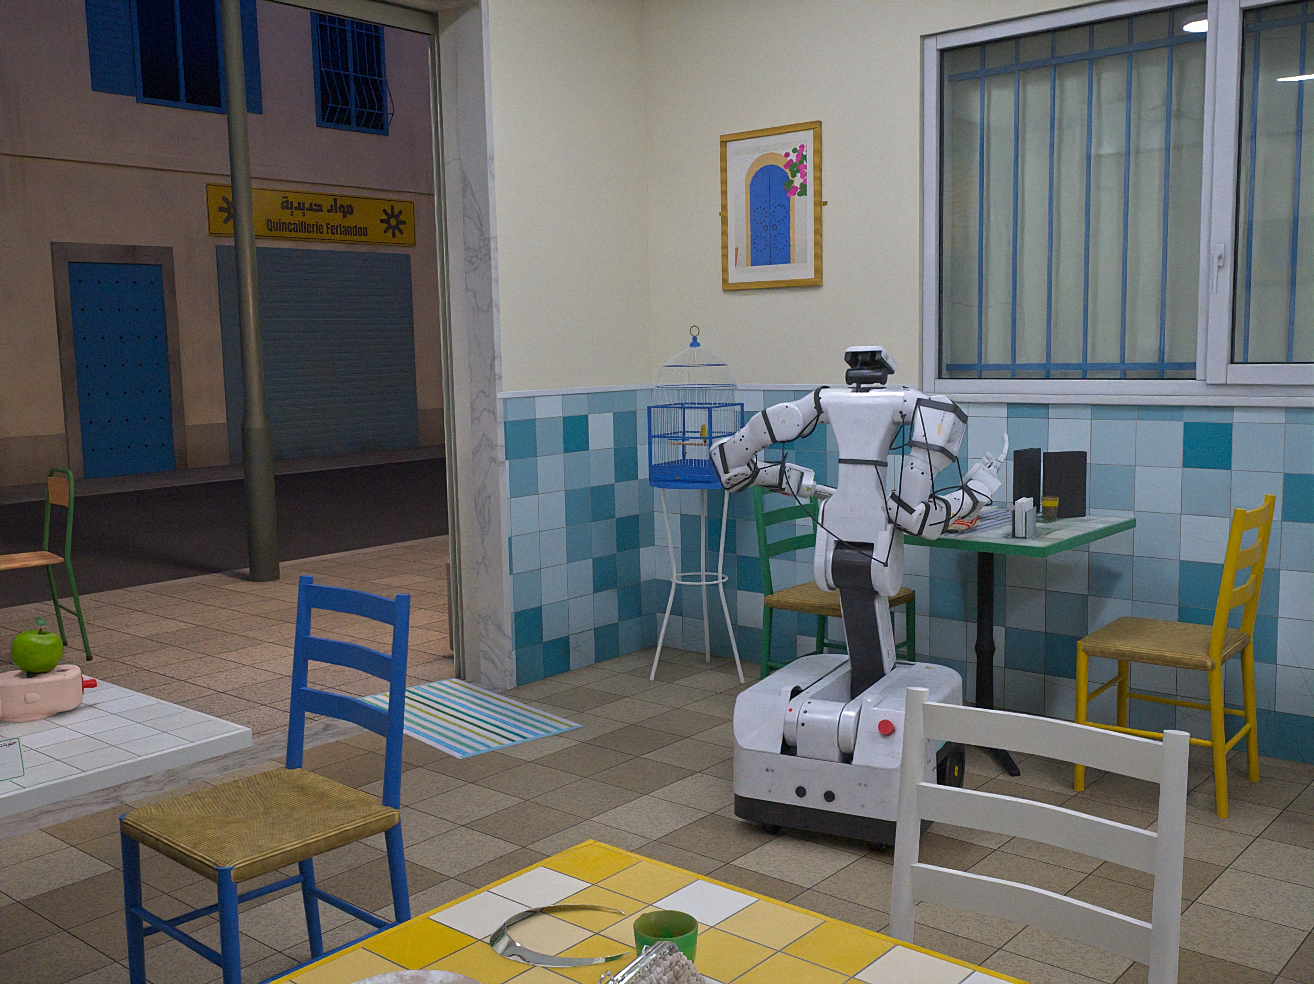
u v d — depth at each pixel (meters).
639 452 5.515
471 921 1.351
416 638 5.918
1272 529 3.960
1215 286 3.952
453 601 5.177
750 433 3.732
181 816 2.486
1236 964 2.730
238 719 4.689
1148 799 3.693
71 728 2.080
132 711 2.170
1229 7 3.888
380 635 5.997
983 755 4.105
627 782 3.925
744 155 5.084
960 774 3.733
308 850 2.352
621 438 5.422
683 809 3.689
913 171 4.625
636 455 5.502
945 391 4.661
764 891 3.132
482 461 4.956
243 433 7.359
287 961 2.832
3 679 2.132
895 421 3.532
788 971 1.230
